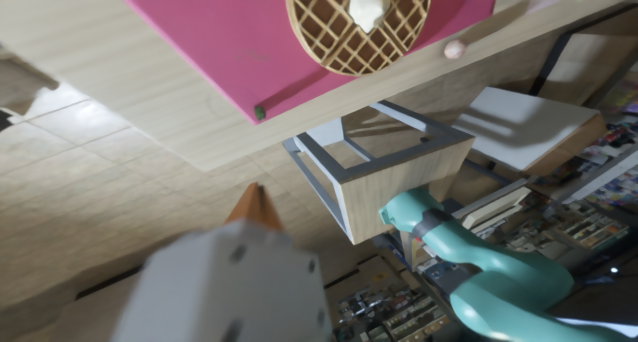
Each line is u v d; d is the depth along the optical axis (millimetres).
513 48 1573
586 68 1634
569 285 404
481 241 478
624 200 2198
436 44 320
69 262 1363
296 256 130
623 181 1970
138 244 1493
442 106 1738
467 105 1870
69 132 870
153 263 87
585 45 1559
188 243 87
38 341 1866
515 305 368
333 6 221
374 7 216
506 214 1501
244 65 238
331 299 4491
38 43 169
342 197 484
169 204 1346
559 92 1875
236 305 77
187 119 256
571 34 1622
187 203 1400
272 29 224
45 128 830
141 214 1315
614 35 1420
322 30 232
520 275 410
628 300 4019
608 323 3644
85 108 835
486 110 1771
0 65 629
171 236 1570
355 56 268
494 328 364
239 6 200
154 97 226
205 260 78
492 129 1729
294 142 1214
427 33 301
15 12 154
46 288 1447
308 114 320
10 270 1231
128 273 1636
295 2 206
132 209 1262
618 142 1917
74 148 918
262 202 157
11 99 588
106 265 1518
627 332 3147
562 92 1857
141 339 65
